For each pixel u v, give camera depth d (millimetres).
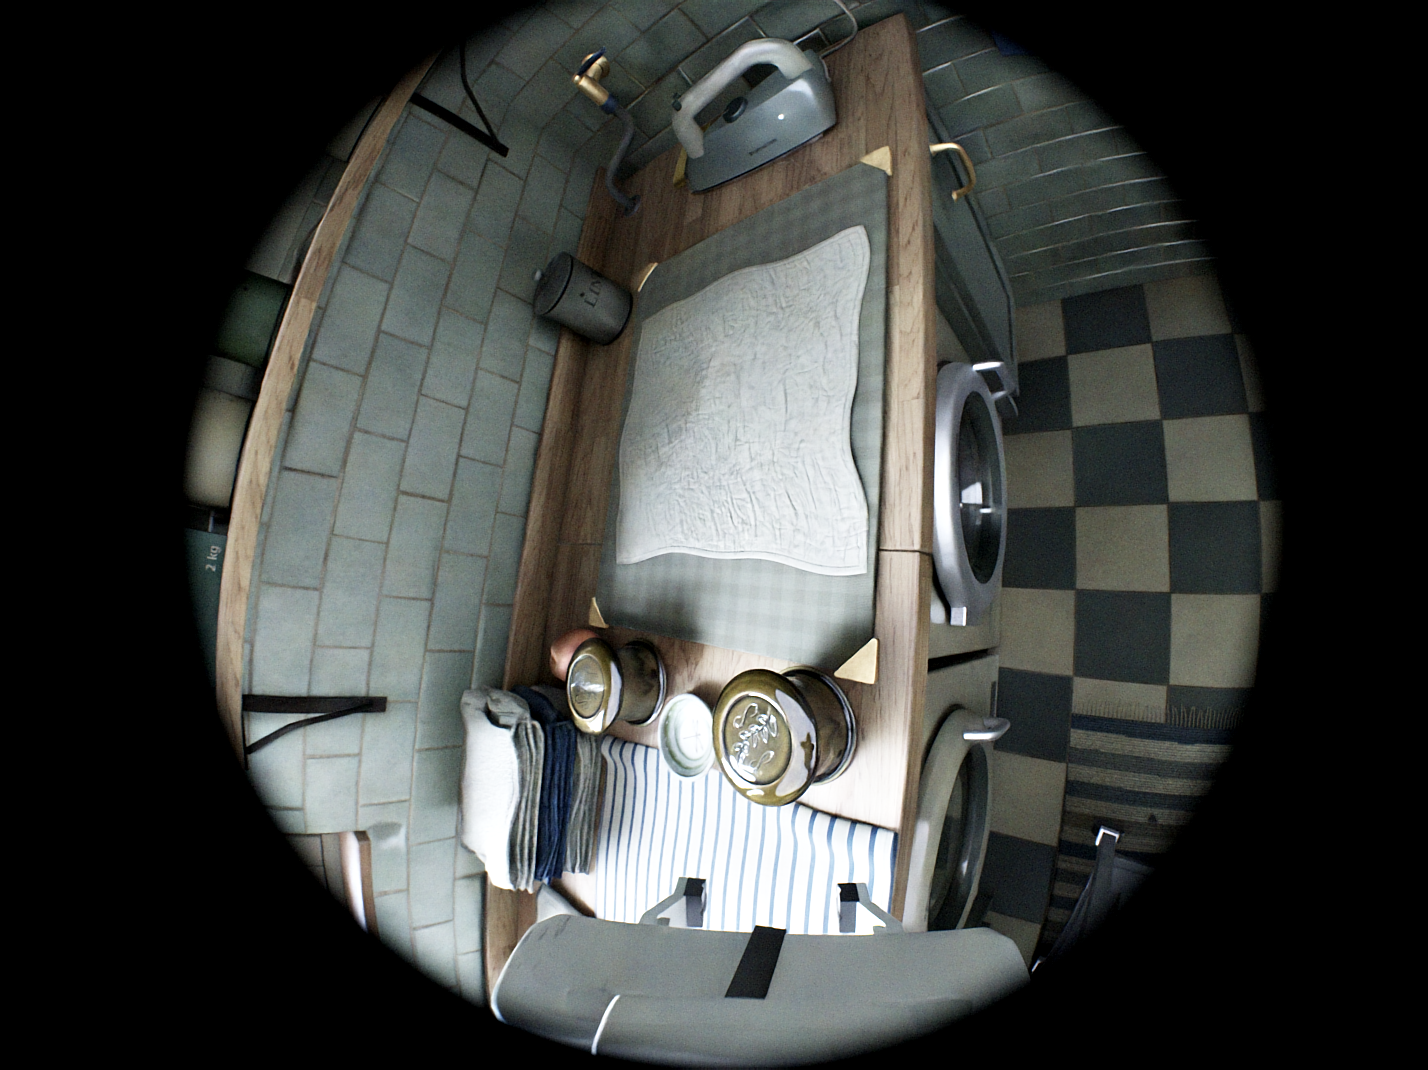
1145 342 1043
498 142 762
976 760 850
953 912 765
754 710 422
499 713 617
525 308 829
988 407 898
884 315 500
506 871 543
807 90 558
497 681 775
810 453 527
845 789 440
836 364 526
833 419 515
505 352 801
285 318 379
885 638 444
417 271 686
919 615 433
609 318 807
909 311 489
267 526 541
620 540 718
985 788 872
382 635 645
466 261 745
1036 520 1150
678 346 715
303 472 576
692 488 639
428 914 646
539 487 822
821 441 520
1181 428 971
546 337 862
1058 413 1155
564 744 624
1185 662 894
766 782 401
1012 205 915
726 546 580
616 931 178
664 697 605
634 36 655
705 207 755
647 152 897
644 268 819
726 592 569
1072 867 936
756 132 625
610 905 602
